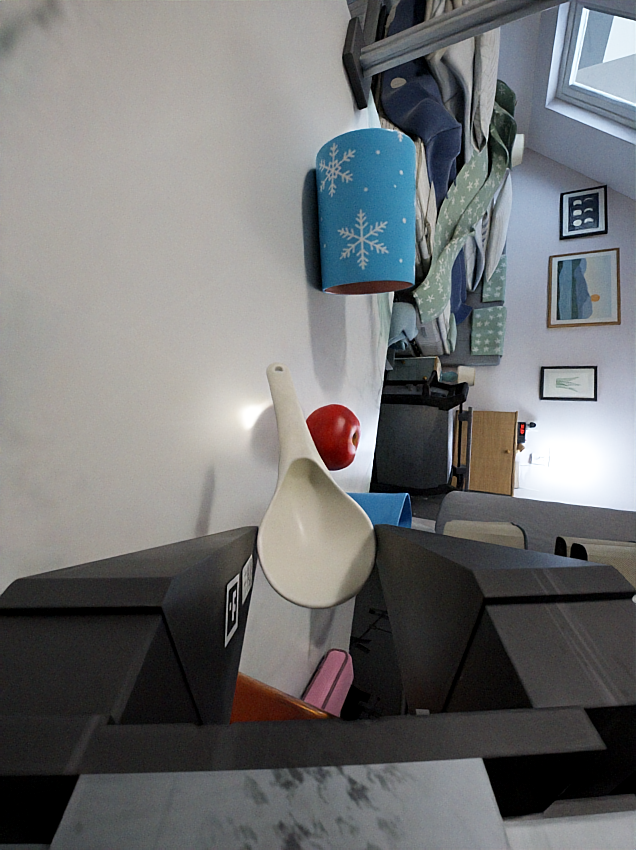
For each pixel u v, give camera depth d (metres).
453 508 1.165
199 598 0.067
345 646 0.502
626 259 2.863
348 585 0.126
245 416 0.263
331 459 0.310
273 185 0.277
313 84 0.323
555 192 3.233
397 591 0.105
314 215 0.341
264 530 0.137
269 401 0.291
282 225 0.292
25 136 0.130
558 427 2.808
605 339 2.803
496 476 2.690
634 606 0.053
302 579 0.130
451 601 0.064
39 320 0.139
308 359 0.348
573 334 2.910
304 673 0.383
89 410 0.159
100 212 0.158
